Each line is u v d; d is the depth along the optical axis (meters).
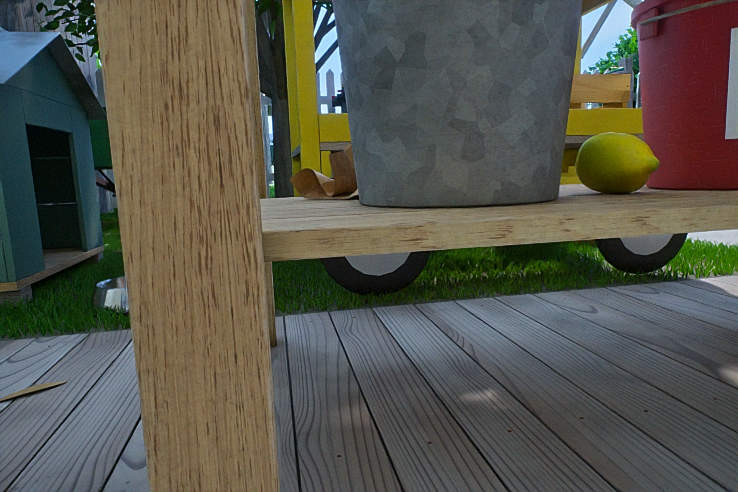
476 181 0.438
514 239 0.352
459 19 0.407
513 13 0.408
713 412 0.546
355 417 0.565
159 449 0.271
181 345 0.266
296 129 1.498
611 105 1.355
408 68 0.429
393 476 0.453
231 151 0.256
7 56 1.144
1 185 1.080
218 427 0.276
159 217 0.254
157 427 0.269
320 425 0.550
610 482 0.434
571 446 0.491
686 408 0.557
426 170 0.444
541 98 0.437
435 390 0.626
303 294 1.157
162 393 0.267
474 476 0.449
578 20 0.462
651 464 0.457
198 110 0.250
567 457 0.473
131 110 0.245
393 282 1.094
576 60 1.633
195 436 0.274
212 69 0.249
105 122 2.245
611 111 1.182
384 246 0.335
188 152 0.252
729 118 0.525
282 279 1.302
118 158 0.247
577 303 0.988
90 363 0.763
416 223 0.338
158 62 0.244
